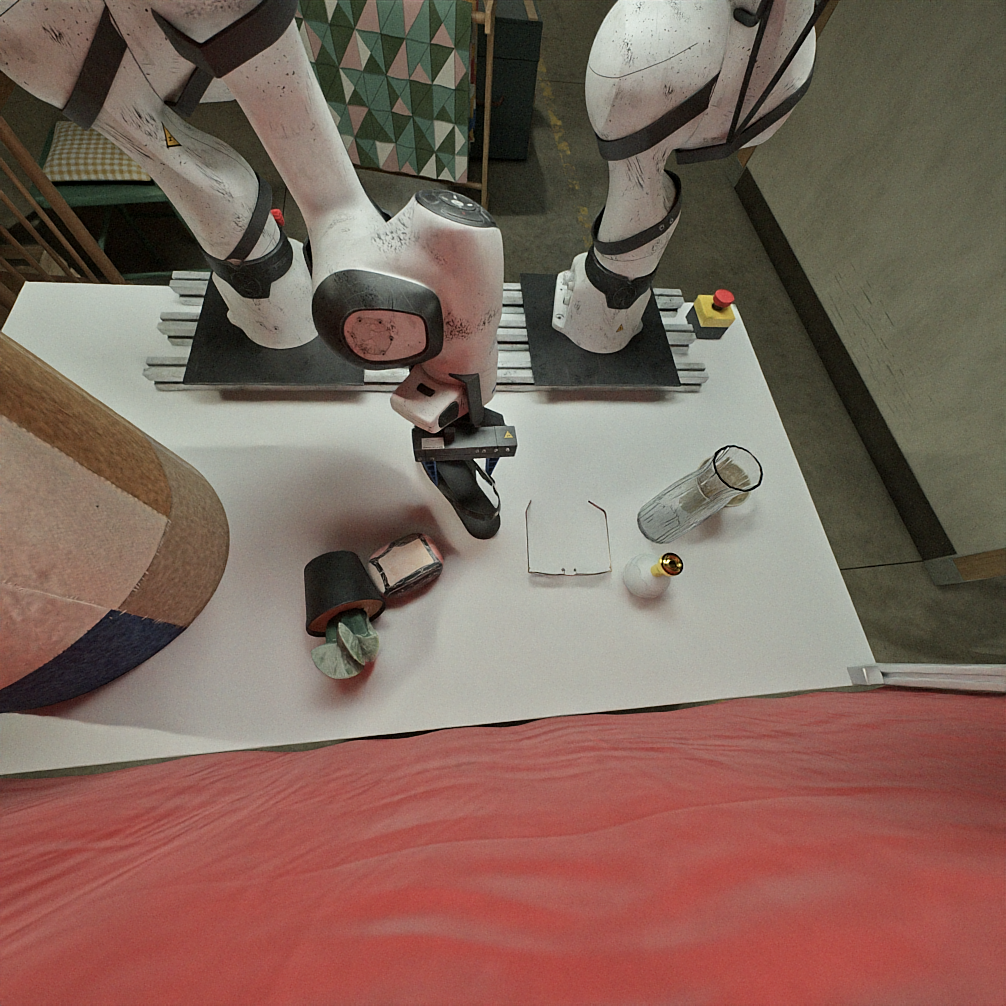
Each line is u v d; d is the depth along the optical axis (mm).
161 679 499
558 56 2675
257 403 656
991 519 1323
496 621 567
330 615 478
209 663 510
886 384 1605
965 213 1327
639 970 114
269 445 630
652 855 172
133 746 471
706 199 2247
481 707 525
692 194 2251
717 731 401
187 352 677
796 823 185
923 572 1505
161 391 645
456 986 109
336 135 302
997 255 1260
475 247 295
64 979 126
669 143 436
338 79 1424
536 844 191
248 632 528
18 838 250
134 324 687
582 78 2600
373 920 140
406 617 556
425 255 294
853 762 279
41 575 330
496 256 312
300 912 154
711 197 2260
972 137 1296
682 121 414
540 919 136
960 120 1321
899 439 1574
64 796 352
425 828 213
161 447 512
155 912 159
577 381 683
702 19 366
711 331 798
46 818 283
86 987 122
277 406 657
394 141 1587
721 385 776
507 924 134
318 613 454
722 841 173
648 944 123
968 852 156
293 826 240
